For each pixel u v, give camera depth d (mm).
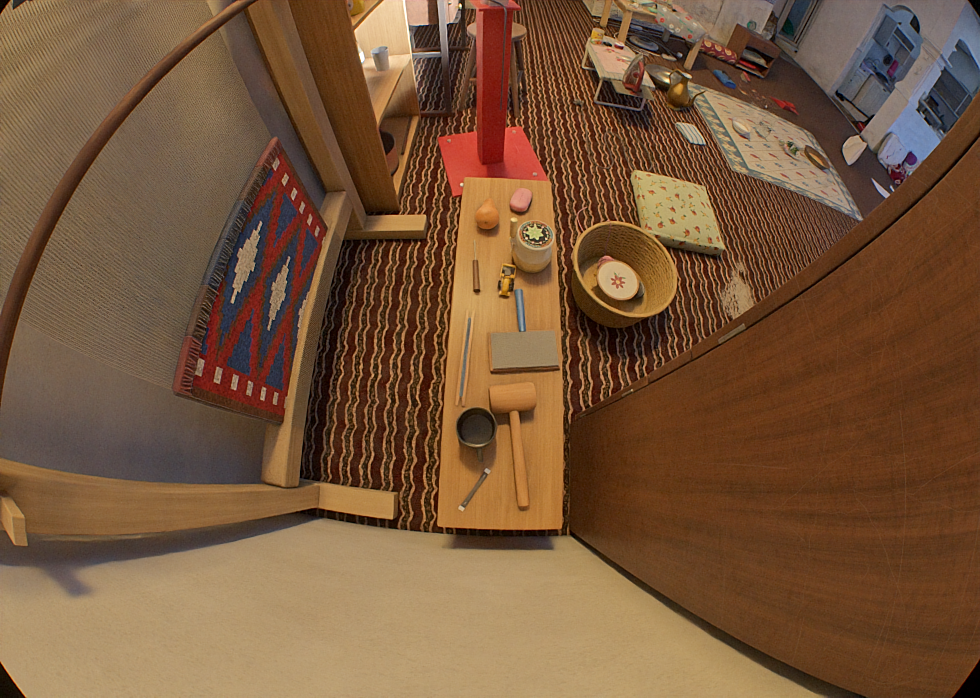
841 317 177
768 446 253
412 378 1115
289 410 783
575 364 1142
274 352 733
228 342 561
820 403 195
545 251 849
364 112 890
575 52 1966
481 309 875
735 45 2074
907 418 106
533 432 771
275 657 202
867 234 144
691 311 1223
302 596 367
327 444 1030
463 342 835
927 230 86
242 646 198
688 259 1310
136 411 443
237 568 389
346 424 1055
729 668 179
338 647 258
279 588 370
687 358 428
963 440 55
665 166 1515
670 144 1591
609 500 664
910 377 108
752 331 294
